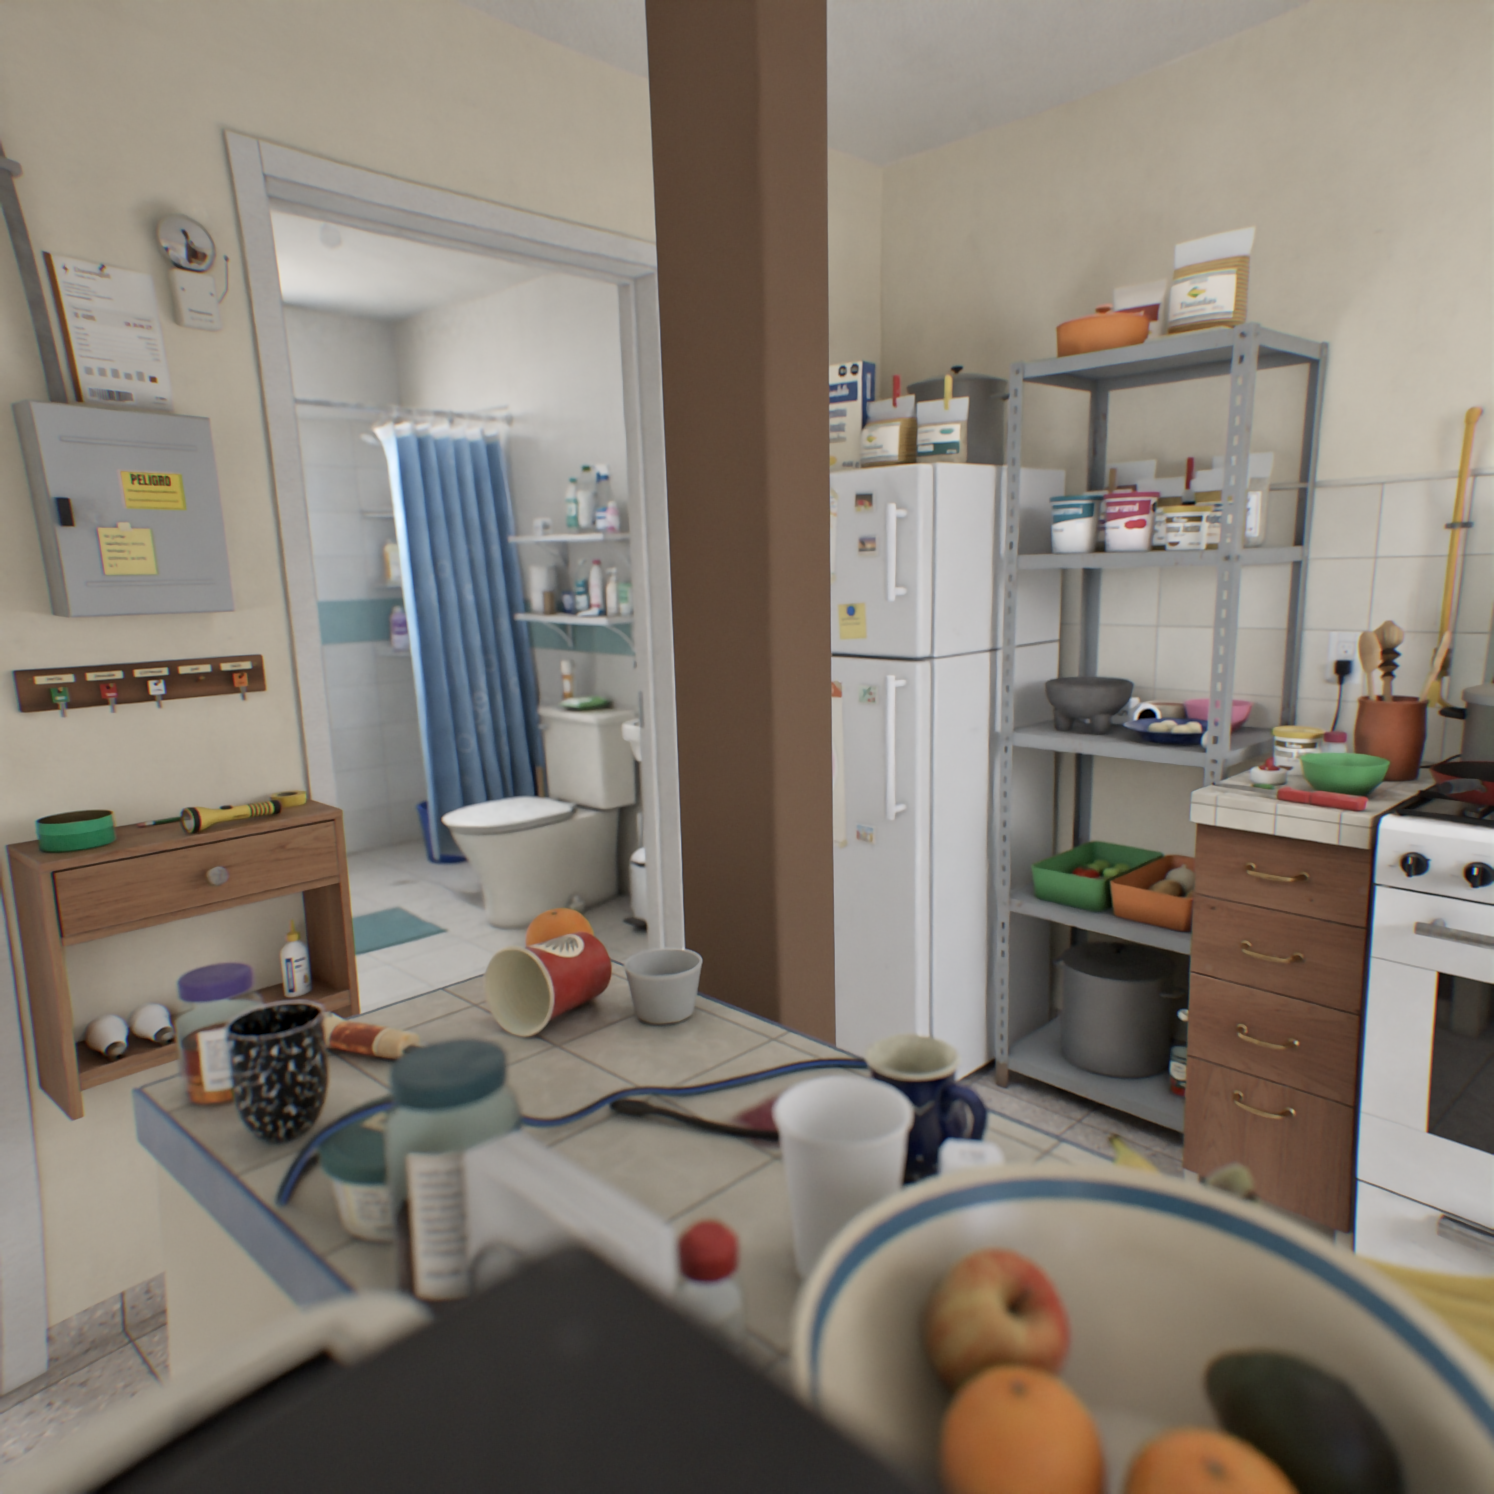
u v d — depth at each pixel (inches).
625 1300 11.51
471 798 183.72
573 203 98.55
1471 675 93.72
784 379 53.93
